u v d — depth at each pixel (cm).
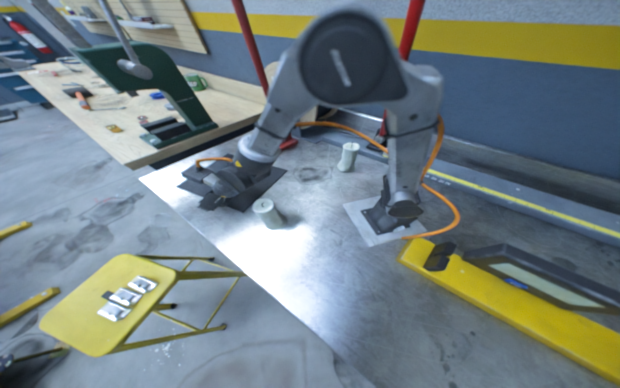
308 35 9.9
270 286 34.1
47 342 91.0
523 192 46.1
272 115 17.4
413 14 25.8
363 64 10.8
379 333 29.2
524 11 30.7
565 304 27.0
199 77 101.0
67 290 107.3
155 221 140.2
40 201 155.4
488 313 30.9
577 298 24.6
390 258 37.5
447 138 52.7
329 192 50.4
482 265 31.3
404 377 25.8
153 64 51.9
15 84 253.5
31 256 121.9
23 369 84.4
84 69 144.0
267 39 63.1
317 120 76.6
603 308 23.4
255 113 85.6
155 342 57.1
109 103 95.6
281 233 41.8
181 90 60.5
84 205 151.9
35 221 141.3
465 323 29.9
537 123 40.6
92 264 117.8
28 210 148.9
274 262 37.2
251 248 39.3
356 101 13.1
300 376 82.0
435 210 45.8
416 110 14.9
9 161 195.0
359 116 64.2
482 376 25.8
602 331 26.6
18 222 140.8
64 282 110.4
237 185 29.2
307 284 34.3
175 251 123.3
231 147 66.2
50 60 283.0
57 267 116.7
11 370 84.2
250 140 21.5
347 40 9.8
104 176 176.8
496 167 51.2
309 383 80.5
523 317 27.9
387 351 27.7
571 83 33.7
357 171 56.4
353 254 38.2
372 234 40.3
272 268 36.4
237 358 86.3
